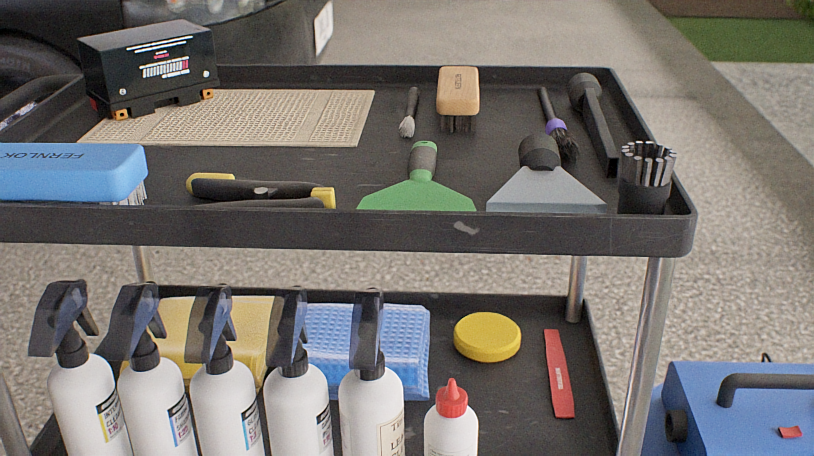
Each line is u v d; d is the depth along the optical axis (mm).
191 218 675
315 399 832
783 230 2482
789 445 975
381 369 823
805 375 1020
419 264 2327
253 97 1024
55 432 978
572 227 653
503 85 1053
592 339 1117
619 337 1985
